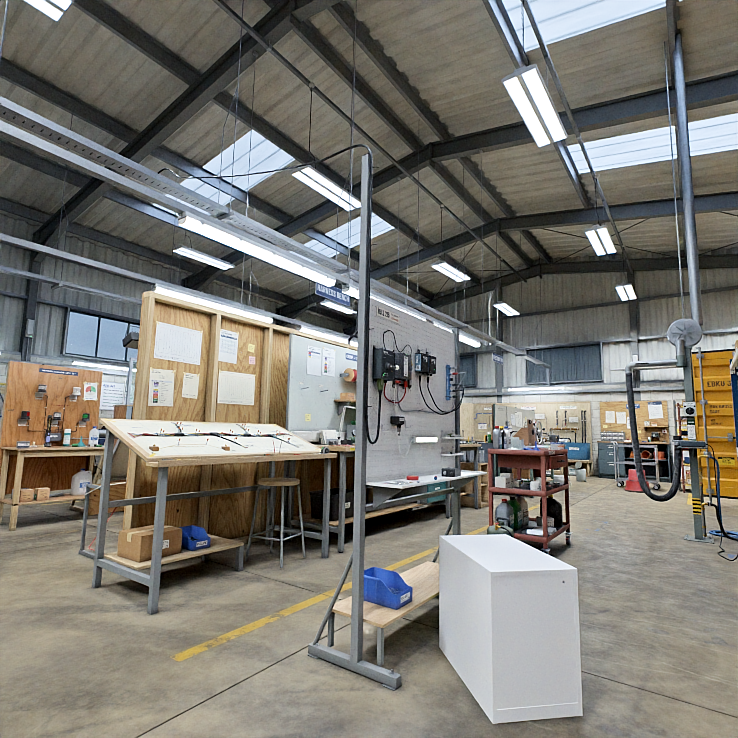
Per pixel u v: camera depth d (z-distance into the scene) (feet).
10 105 9.126
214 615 8.391
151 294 11.719
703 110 21.618
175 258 37.562
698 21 16.931
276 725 5.308
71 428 17.655
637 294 39.775
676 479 15.927
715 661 7.045
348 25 18.703
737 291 35.684
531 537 12.496
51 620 8.033
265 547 13.295
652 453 37.099
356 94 22.434
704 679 6.513
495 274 47.658
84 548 12.786
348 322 56.129
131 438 9.521
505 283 46.501
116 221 31.912
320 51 20.001
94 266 13.026
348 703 5.765
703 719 5.586
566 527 14.040
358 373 7.065
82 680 6.162
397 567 11.592
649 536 15.819
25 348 29.862
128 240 34.249
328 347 16.237
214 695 5.886
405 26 19.077
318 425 15.568
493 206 34.797
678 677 6.553
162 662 6.677
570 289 43.021
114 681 6.154
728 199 27.076
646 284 39.472
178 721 5.344
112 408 34.039
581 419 40.263
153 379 11.932
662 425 36.954
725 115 21.603
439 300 50.752
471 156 28.421
